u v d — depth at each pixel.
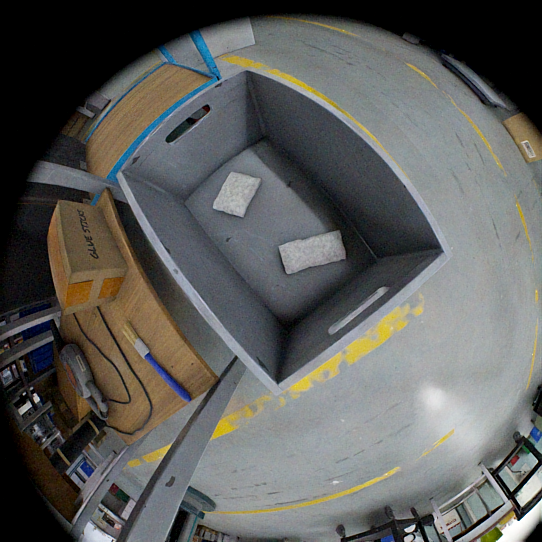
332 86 0.236
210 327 0.468
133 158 0.130
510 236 0.349
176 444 0.144
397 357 0.491
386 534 0.833
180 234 0.244
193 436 0.163
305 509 0.809
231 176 0.323
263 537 1.213
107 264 0.169
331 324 0.275
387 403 0.539
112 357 0.265
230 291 0.296
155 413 0.301
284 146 0.300
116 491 1.343
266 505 0.795
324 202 0.367
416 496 0.871
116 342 0.250
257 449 0.604
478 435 0.673
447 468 0.758
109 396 0.302
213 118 0.171
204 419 0.195
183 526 0.564
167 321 0.242
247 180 0.328
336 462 0.629
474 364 0.508
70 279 0.101
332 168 0.254
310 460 0.622
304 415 0.548
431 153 0.304
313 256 0.381
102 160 0.153
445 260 0.181
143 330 0.246
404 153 0.318
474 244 0.384
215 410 0.222
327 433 0.573
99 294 0.178
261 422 0.559
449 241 0.391
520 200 0.270
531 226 0.298
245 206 0.355
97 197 0.195
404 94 0.210
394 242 0.282
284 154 0.327
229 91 0.121
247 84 0.120
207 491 0.778
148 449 0.682
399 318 0.459
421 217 0.176
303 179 0.349
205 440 0.174
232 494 0.760
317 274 0.415
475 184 0.312
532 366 0.546
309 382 0.512
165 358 0.260
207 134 0.203
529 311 0.436
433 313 0.453
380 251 0.358
